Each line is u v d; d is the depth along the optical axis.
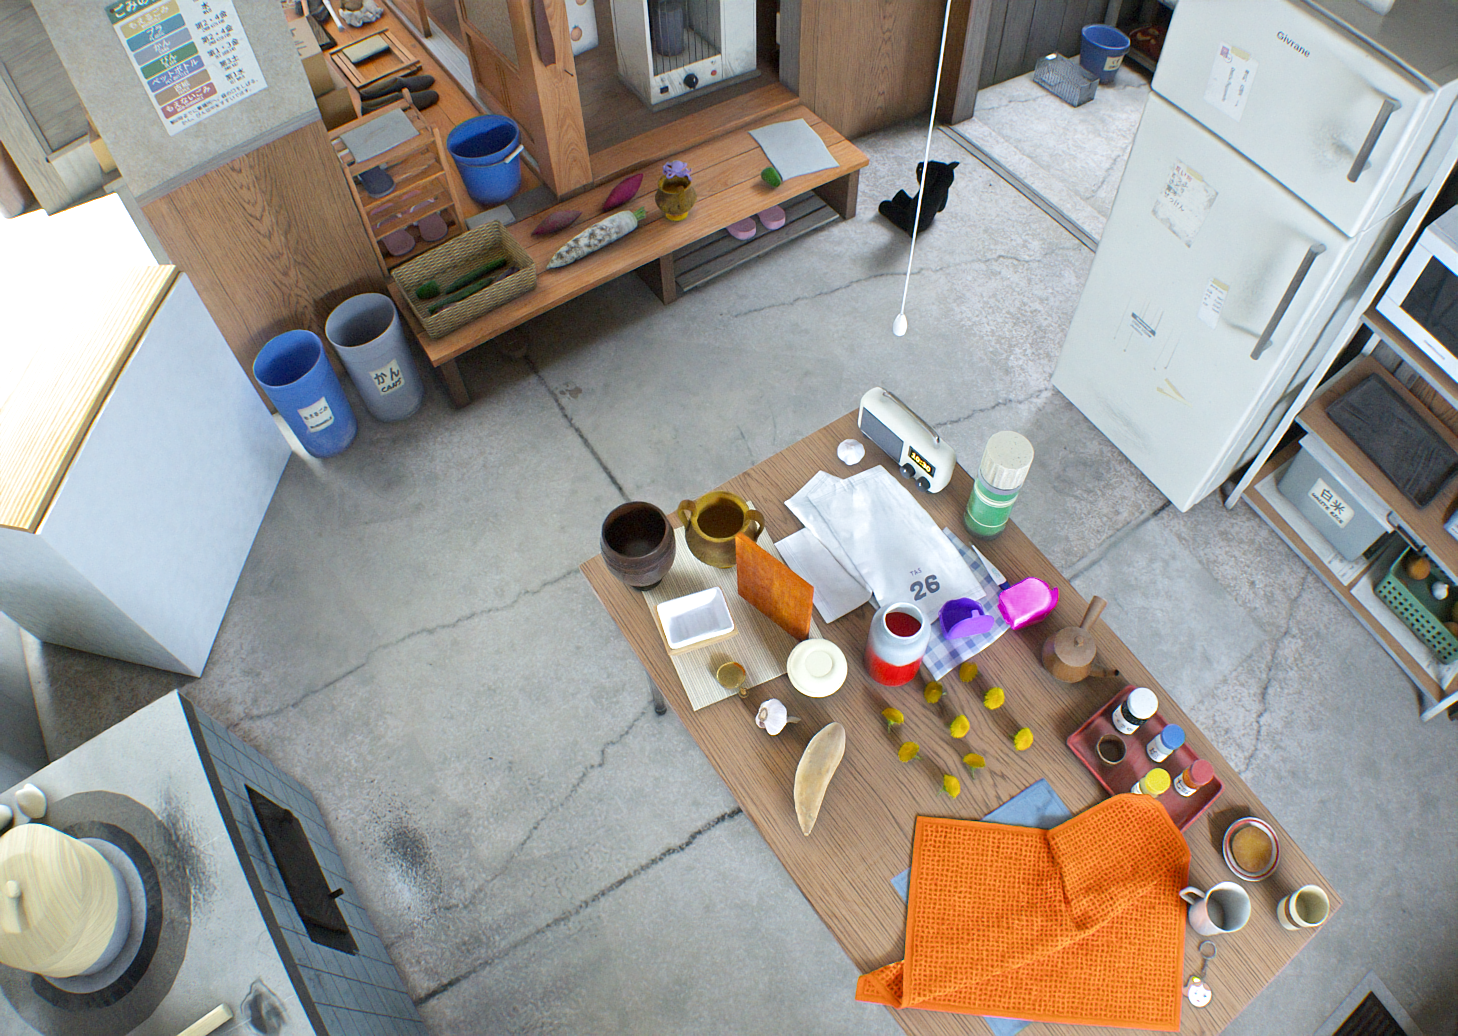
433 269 2.732
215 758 1.658
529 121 2.887
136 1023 1.312
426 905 2.062
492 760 2.254
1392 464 2.135
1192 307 2.157
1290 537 2.447
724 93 3.188
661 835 2.159
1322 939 1.963
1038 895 1.411
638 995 1.964
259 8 1.906
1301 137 1.651
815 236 3.201
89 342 1.965
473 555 2.556
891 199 3.306
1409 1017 1.835
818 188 3.281
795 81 3.137
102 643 2.277
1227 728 2.266
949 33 3.264
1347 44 1.452
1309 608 2.439
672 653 1.602
